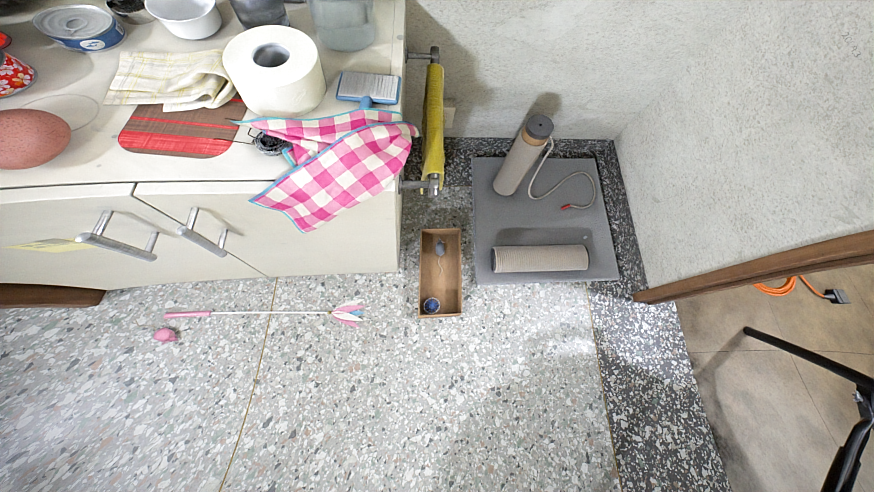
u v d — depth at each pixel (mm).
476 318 1290
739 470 1226
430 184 818
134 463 1071
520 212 1444
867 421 1007
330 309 1243
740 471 1225
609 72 1172
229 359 1156
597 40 1045
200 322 1185
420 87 1181
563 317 1330
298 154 641
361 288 1282
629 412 1236
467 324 1278
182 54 706
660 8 960
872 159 704
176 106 663
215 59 662
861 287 1539
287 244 890
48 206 604
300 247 920
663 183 1254
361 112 683
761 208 910
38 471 1069
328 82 728
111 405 1105
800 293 1490
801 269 859
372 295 1277
